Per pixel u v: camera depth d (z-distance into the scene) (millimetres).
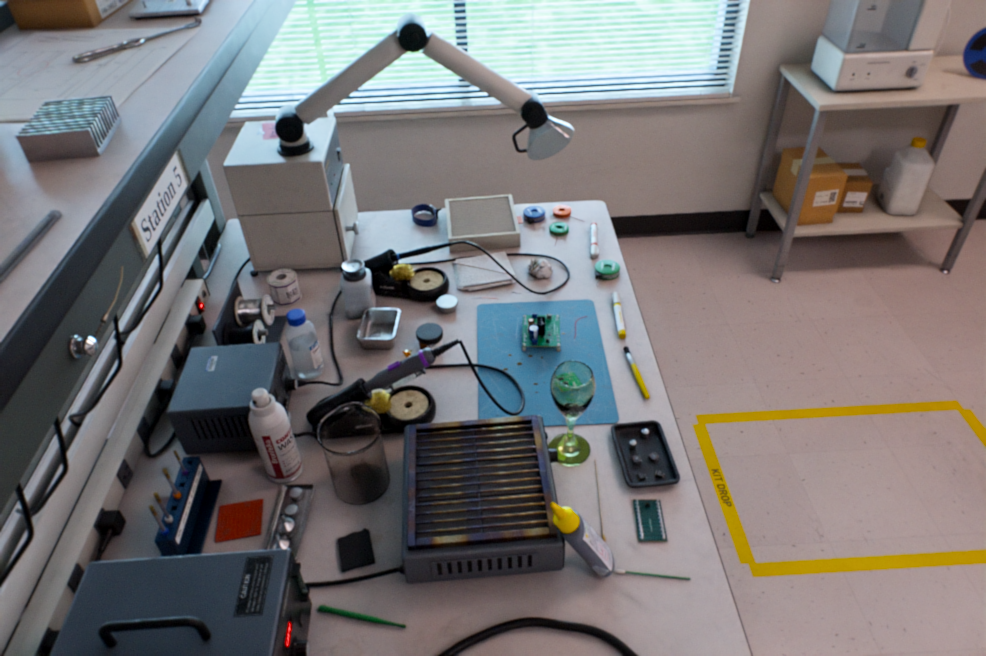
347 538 1002
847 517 1955
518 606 922
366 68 1298
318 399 1222
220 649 751
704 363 2442
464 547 911
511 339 1323
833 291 2724
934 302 2654
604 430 1148
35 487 984
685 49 2544
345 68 1308
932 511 1960
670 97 2652
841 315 2614
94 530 994
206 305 1437
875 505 1981
